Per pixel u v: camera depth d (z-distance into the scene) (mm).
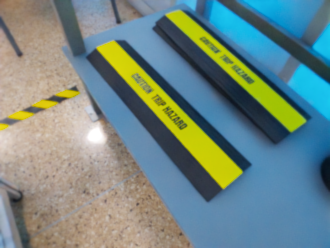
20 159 782
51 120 872
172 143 487
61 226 674
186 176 459
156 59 641
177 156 476
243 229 412
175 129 499
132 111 538
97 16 1238
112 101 556
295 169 478
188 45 633
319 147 509
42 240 651
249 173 470
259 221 420
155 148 493
